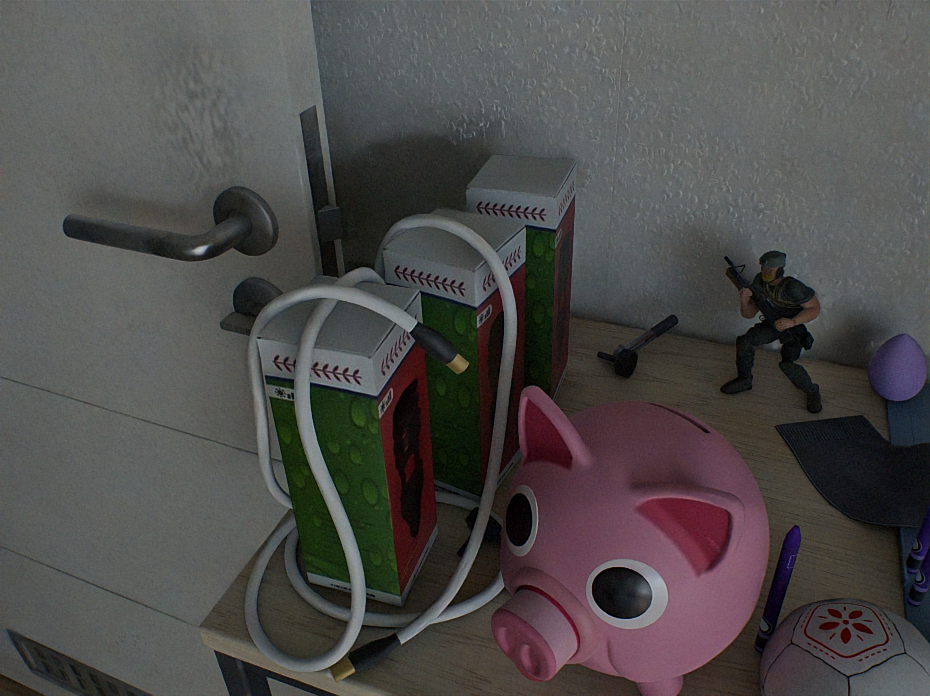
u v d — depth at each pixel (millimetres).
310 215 589
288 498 509
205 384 742
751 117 622
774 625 442
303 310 423
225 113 565
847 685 361
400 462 448
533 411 412
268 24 513
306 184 576
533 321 596
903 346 610
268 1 504
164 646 1096
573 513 380
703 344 719
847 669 364
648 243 711
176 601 1006
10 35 607
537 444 419
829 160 618
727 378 676
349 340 397
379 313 405
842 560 512
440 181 755
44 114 638
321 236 607
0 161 691
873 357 636
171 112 584
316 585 509
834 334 693
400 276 486
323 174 593
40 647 1292
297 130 553
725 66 609
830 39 573
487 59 675
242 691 519
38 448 939
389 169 768
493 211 557
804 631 386
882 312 667
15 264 762
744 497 388
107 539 992
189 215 633
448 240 485
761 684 401
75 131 634
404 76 711
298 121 552
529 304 589
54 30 587
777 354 703
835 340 696
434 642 472
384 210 796
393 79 716
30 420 911
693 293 721
